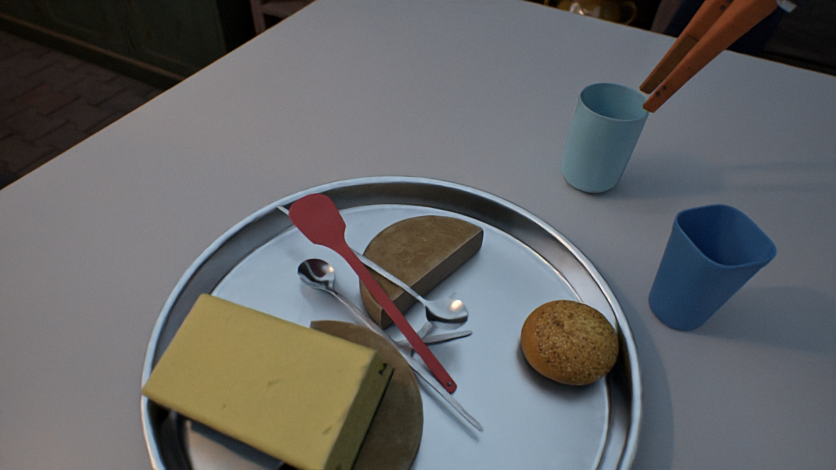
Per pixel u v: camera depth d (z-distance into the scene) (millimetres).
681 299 448
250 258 515
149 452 356
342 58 787
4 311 463
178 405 358
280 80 737
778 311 501
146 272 498
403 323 442
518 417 417
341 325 419
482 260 527
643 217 581
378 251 490
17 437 390
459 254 504
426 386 431
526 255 534
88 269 498
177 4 1882
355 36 835
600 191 590
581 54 828
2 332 448
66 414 403
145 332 454
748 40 1186
